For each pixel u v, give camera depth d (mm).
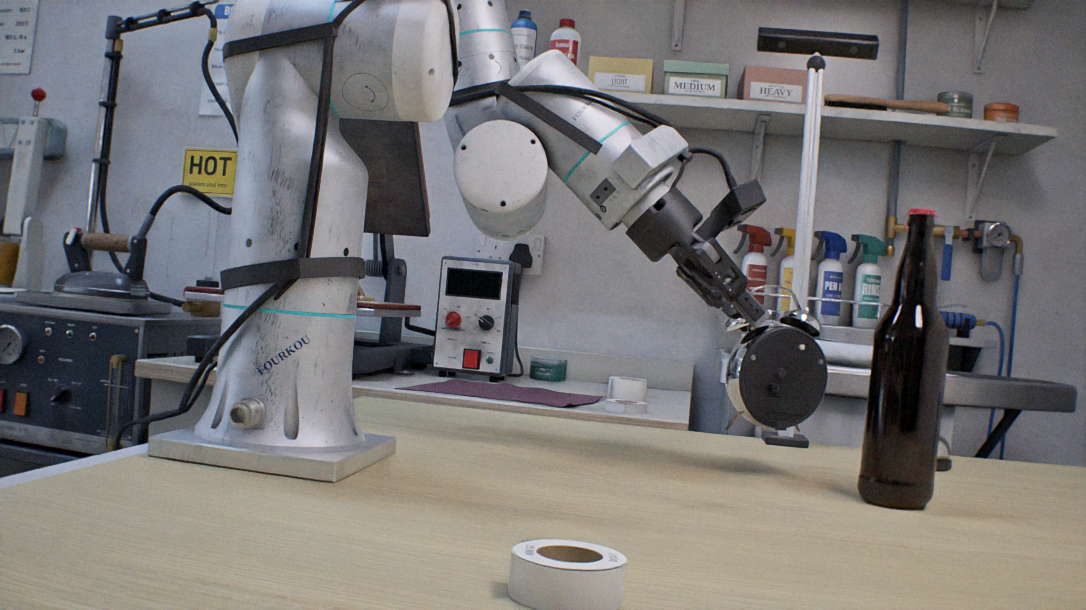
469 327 1816
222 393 846
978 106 1932
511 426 1269
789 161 2004
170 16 2050
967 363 1889
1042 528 829
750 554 673
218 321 1968
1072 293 1897
